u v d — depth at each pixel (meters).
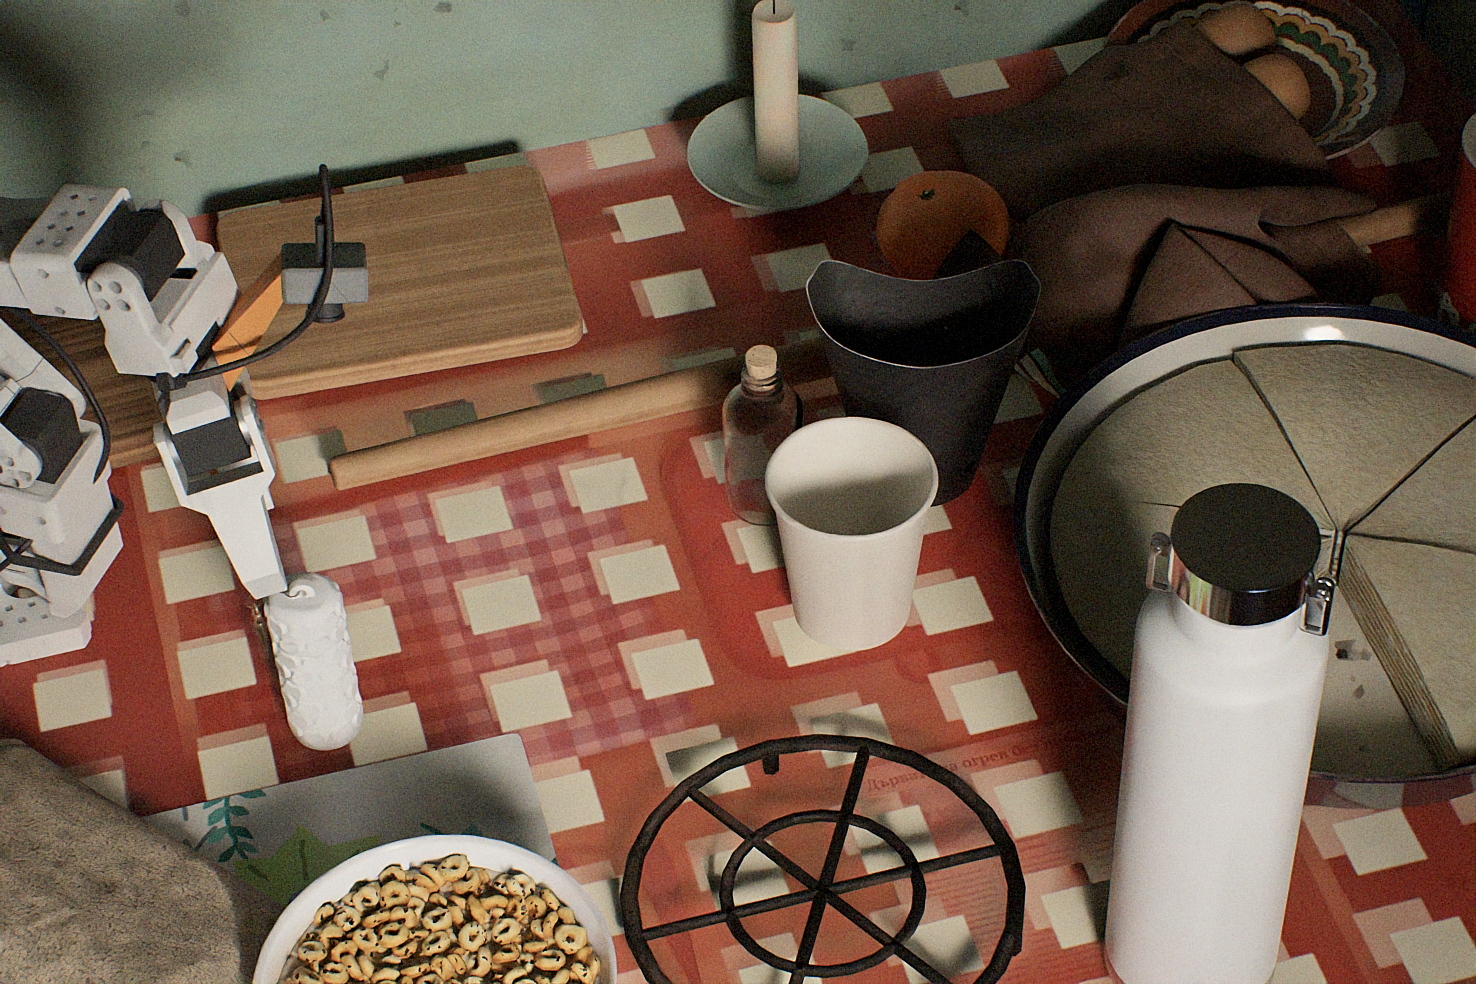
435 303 1.628
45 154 1.674
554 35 1.711
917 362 1.544
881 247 1.636
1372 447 1.504
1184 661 1.168
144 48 1.643
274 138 1.709
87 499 1.433
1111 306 1.596
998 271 1.496
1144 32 1.760
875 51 1.782
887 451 1.458
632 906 1.350
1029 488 1.488
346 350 1.605
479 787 1.421
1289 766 1.201
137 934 1.293
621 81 1.747
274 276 1.318
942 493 1.528
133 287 1.276
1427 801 1.393
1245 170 1.666
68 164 1.683
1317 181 1.676
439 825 1.407
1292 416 1.517
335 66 1.686
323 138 1.718
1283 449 1.504
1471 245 1.541
